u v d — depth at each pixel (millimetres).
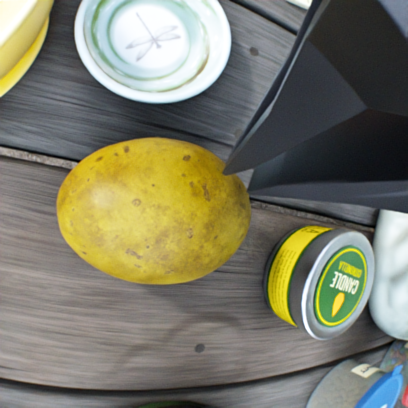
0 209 143
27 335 151
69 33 152
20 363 148
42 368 155
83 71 159
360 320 296
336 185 72
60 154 160
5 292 145
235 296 216
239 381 227
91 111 164
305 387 266
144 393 195
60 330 161
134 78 164
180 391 209
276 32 220
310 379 268
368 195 68
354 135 76
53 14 145
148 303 187
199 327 205
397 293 242
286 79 50
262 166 101
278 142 68
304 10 234
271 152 73
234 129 207
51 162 804
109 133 170
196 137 195
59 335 161
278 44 221
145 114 179
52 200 158
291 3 227
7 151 738
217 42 178
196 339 204
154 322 190
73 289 165
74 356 165
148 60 168
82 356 168
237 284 216
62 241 161
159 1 166
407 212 65
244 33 207
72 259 164
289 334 245
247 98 211
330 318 198
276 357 241
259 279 225
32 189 152
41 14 103
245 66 208
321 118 55
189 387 206
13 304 147
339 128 82
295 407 263
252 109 213
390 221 260
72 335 165
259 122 69
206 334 208
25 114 146
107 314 175
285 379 253
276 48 220
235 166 88
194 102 193
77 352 166
